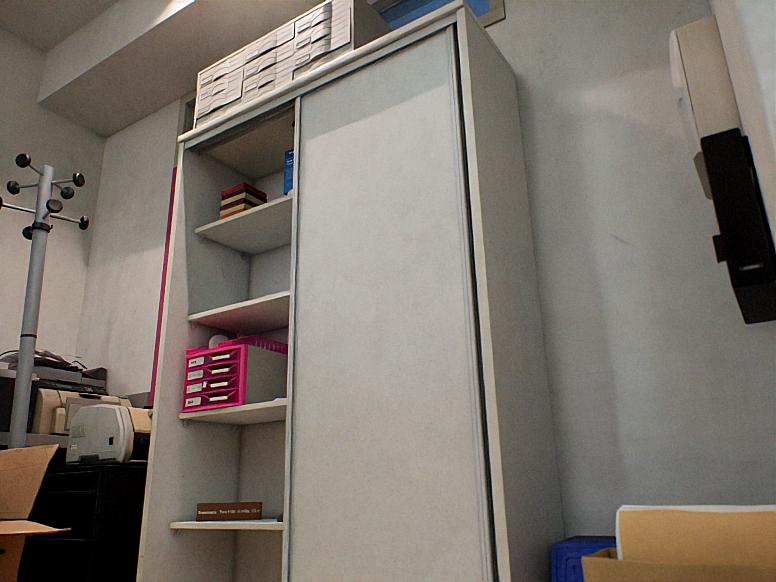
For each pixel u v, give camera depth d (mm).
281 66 2403
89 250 3654
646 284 1812
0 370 2603
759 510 1145
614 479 1723
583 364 1854
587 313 1888
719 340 1667
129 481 2361
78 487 2322
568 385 1863
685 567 1016
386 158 1955
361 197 1972
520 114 2212
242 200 2489
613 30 2091
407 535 1576
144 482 2414
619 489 1709
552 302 1960
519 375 1681
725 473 1580
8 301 3203
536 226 2061
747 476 1552
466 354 1616
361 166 2007
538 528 1580
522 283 1856
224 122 2467
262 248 2715
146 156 3576
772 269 1191
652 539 1227
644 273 1824
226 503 2219
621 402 1765
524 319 1807
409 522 1582
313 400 1864
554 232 2019
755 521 1119
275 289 2654
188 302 2444
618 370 1793
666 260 1798
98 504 2242
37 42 3582
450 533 1513
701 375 1669
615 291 1858
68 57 3468
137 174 3580
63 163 3622
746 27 525
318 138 2160
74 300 3513
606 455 1751
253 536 2367
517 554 1439
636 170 1919
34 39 3558
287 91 2288
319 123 2177
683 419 1665
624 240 1883
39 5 3315
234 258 2710
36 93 3565
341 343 1861
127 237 3463
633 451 1714
